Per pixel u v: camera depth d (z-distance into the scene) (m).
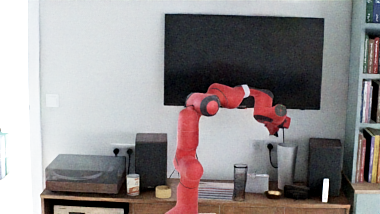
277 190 3.800
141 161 3.705
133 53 3.923
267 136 3.980
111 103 3.985
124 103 3.981
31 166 4.082
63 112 4.008
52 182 3.627
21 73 7.346
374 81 3.717
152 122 3.995
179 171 3.246
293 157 3.770
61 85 3.978
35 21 3.901
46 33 3.923
